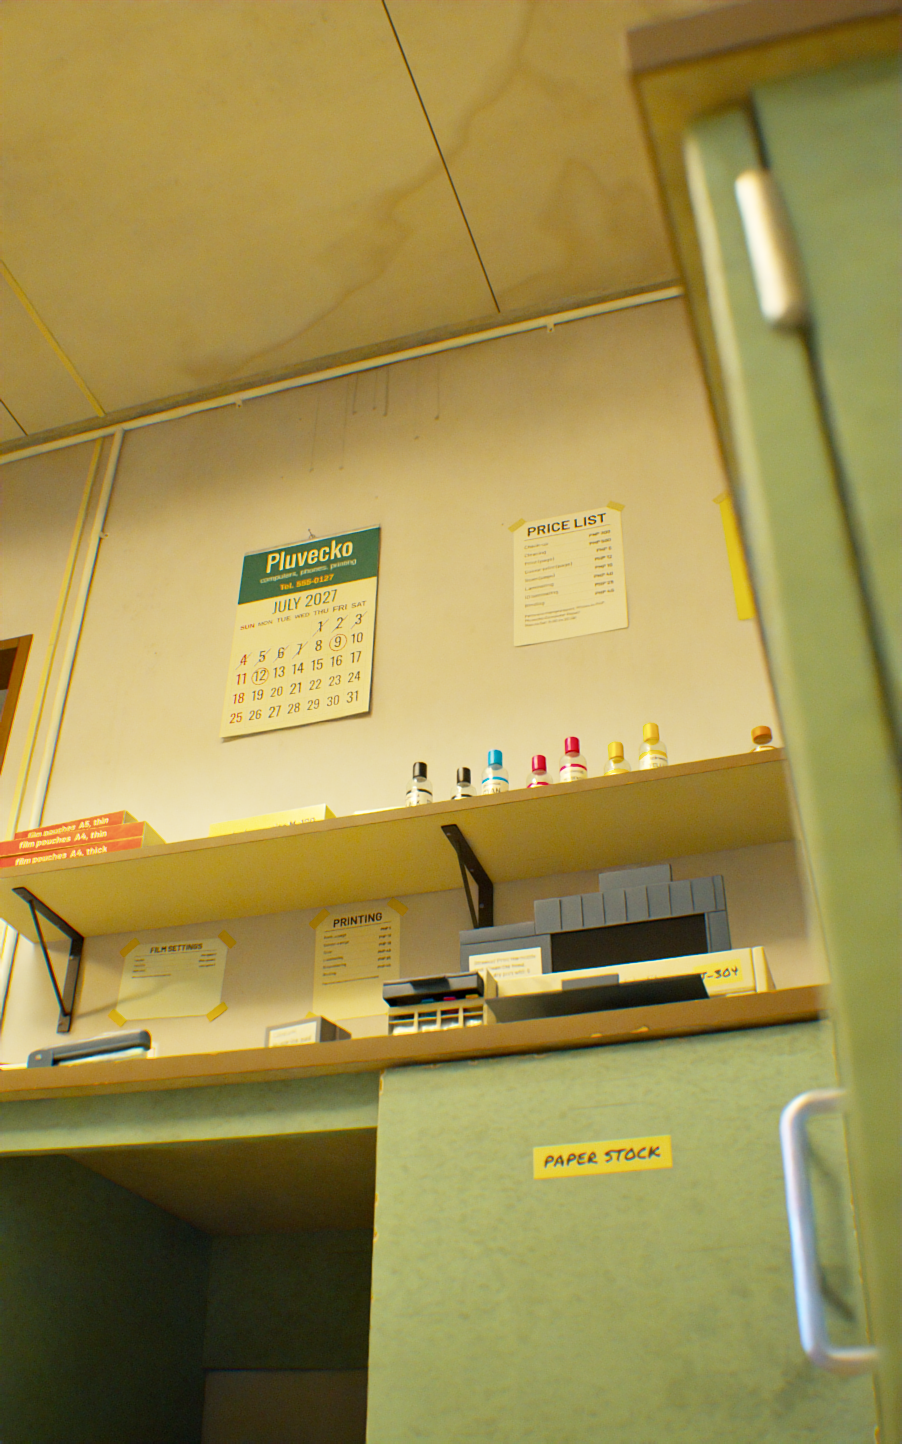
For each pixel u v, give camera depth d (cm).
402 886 220.7
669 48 33.7
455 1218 124.0
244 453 301.2
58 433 326.2
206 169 268.9
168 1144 140.4
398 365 301.7
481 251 285.0
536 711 236.4
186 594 281.2
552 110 257.2
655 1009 128.4
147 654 274.9
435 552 265.5
